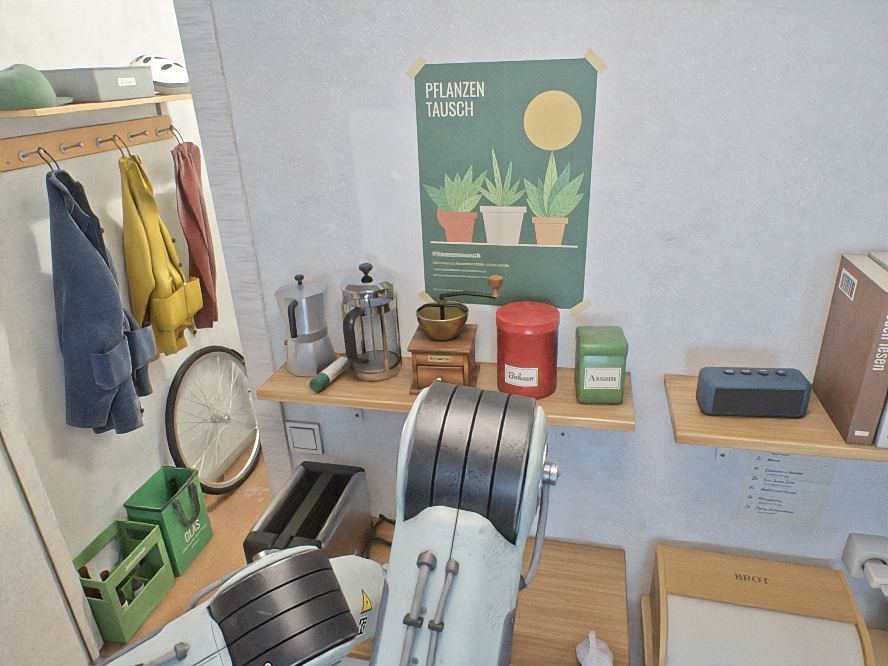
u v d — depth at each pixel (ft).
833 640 3.458
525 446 1.278
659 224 3.351
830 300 3.304
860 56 2.835
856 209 3.096
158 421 8.344
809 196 3.122
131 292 7.430
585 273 3.559
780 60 2.914
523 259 3.608
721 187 3.201
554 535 4.400
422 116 3.409
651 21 2.972
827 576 3.804
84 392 6.548
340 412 4.397
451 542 1.279
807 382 3.102
